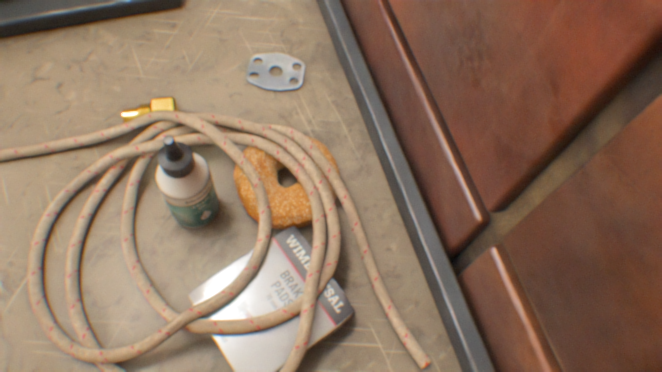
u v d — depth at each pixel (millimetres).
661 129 184
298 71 495
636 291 216
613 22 192
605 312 239
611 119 219
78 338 379
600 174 220
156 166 444
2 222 413
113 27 507
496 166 301
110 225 418
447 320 388
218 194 437
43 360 370
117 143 451
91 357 356
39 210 419
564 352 280
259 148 427
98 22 508
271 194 410
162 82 482
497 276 335
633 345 226
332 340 391
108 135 439
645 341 218
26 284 393
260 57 499
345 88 494
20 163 436
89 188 431
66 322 383
